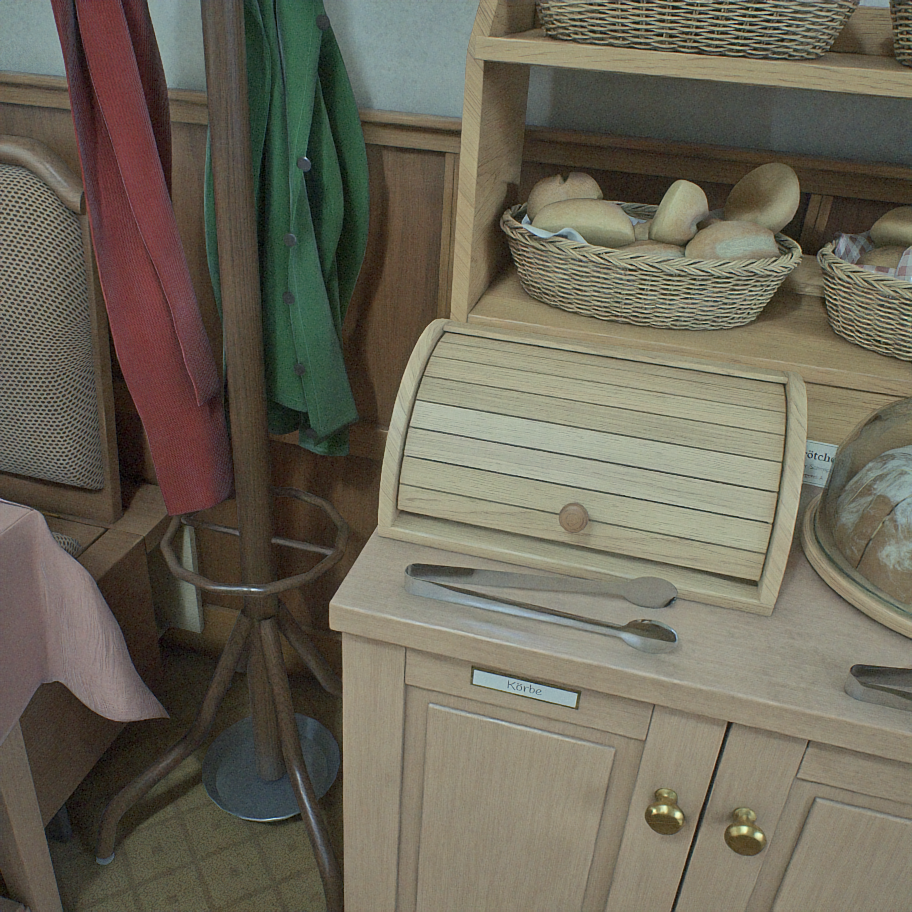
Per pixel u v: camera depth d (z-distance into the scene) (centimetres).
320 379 121.6
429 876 91.2
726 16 82.9
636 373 81.2
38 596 104.4
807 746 69.9
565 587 75.4
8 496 157.6
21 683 105.3
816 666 70.1
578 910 87.5
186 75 129.1
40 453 145.2
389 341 140.5
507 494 78.0
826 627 74.4
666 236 96.9
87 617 104.7
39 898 123.0
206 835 147.9
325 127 108.9
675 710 71.6
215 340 149.1
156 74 106.2
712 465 74.8
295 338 116.7
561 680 70.7
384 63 121.0
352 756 84.9
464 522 82.6
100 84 96.9
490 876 88.5
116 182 103.2
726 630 73.3
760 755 71.5
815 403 96.2
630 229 98.4
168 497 121.0
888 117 108.4
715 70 78.5
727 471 74.5
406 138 122.9
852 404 95.2
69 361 138.3
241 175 100.9
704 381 80.4
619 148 114.7
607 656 69.7
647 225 106.7
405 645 73.4
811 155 111.4
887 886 75.1
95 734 147.7
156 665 164.1
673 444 76.1
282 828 149.9
